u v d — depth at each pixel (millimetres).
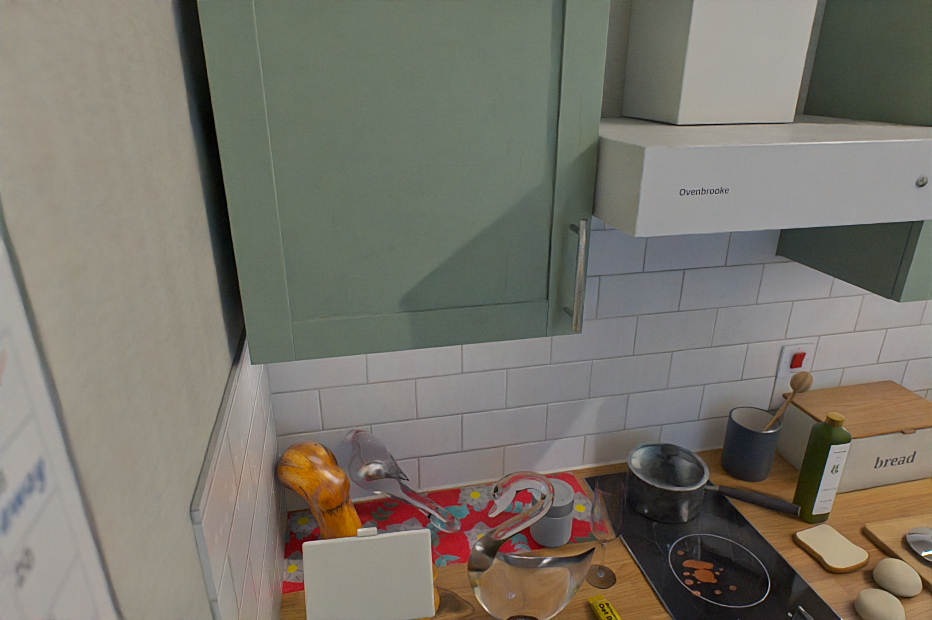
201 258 706
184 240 633
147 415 470
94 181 403
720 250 1302
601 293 1276
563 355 1313
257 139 725
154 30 584
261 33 691
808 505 1252
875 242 1091
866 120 1089
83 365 362
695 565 1149
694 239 1277
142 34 543
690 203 754
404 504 1316
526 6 744
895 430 1311
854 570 1141
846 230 1151
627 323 1319
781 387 1493
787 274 1367
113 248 427
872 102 1074
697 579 1118
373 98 744
